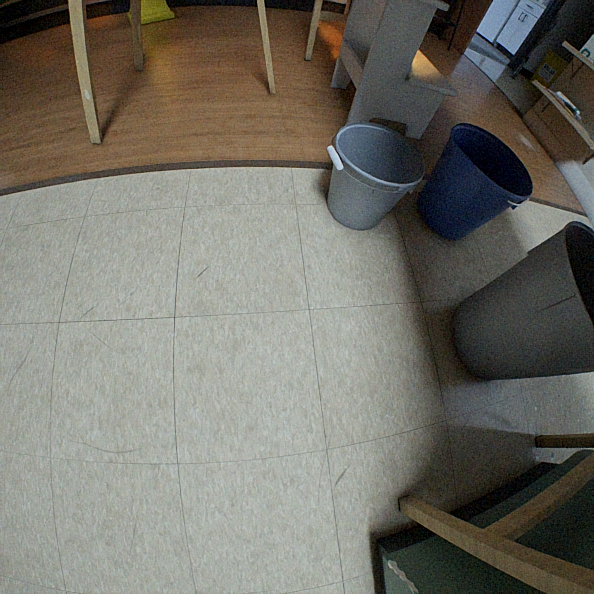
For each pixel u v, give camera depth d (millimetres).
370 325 607
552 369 387
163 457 431
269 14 1375
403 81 708
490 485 501
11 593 222
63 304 494
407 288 662
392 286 656
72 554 307
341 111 925
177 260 585
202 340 531
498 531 255
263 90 907
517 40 2284
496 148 626
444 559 296
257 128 803
